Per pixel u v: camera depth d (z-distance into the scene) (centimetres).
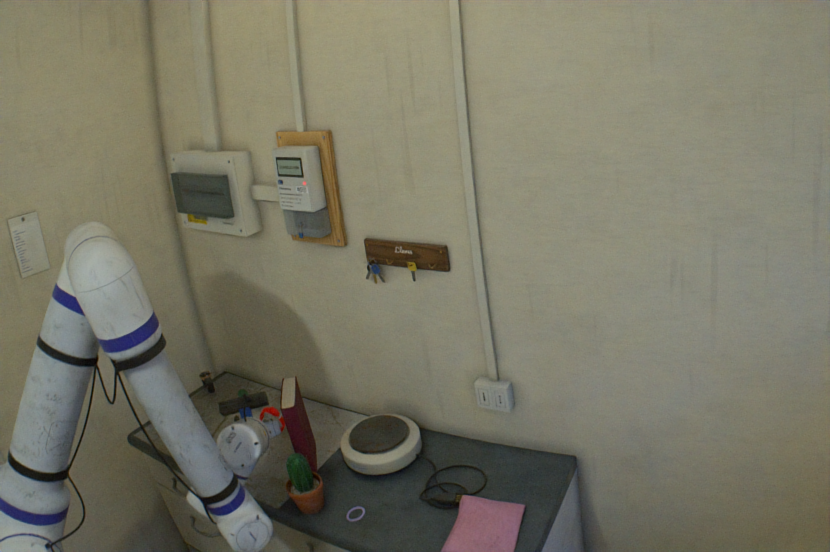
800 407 110.6
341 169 132.5
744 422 114.5
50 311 69.2
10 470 57.7
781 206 106.3
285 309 146.3
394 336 136.1
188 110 146.5
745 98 105.4
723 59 105.5
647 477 123.1
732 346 112.8
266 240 144.0
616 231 115.9
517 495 113.5
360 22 125.2
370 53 125.5
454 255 127.1
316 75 130.7
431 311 131.5
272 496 106.8
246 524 79.7
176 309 151.6
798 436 111.6
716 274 111.6
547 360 124.9
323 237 135.5
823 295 106.3
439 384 134.7
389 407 141.2
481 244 124.4
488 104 119.4
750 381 112.8
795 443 112.1
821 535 113.5
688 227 111.8
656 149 111.3
